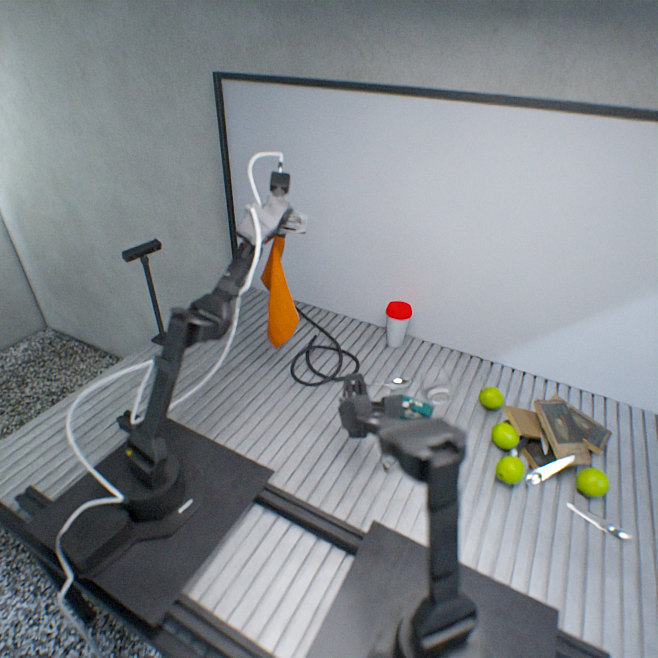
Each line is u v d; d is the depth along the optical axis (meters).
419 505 1.006
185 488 0.963
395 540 0.887
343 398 0.925
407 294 1.487
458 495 0.570
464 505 1.009
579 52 1.026
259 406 1.263
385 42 1.207
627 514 0.997
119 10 1.536
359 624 0.757
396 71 1.232
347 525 0.918
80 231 2.330
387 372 1.398
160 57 1.559
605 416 1.271
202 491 0.958
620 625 0.813
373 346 1.514
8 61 1.924
